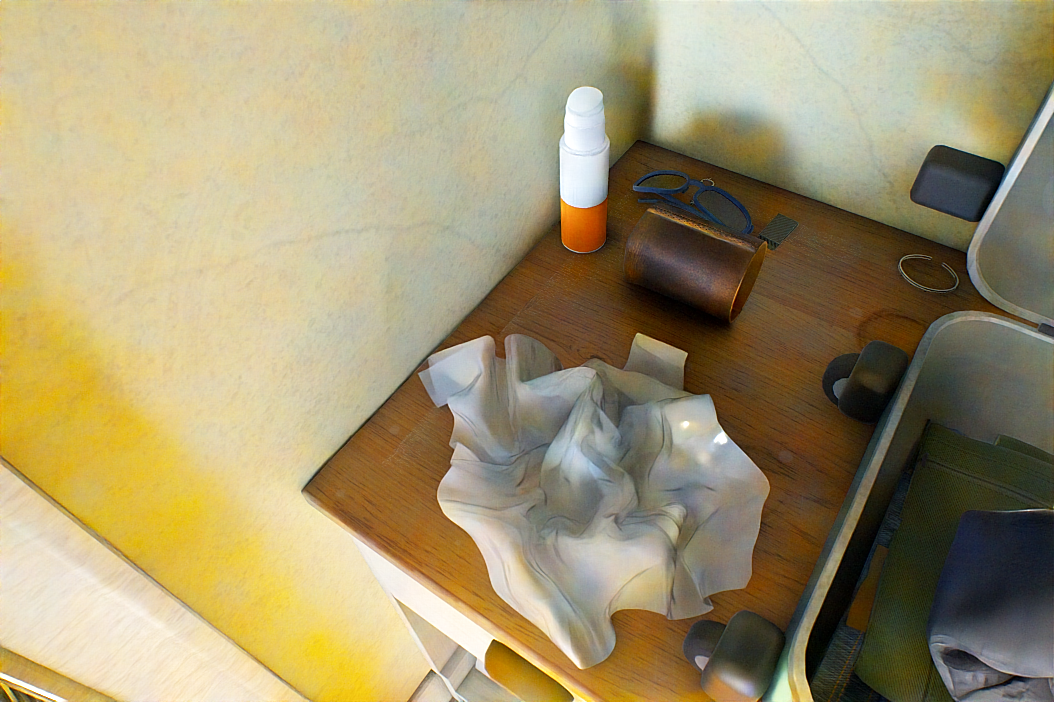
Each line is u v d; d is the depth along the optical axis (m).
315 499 0.596
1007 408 0.566
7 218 0.317
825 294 0.714
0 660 0.397
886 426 0.466
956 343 0.545
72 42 0.308
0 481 0.346
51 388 0.371
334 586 0.731
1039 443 0.564
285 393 0.537
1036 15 0.566
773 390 0.642
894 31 0.640
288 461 0.576
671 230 0.653
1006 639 0.364
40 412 0.371
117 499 0.441
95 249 0.360
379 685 0.958
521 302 0.729
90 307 0.371
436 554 0.559
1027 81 0.602
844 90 0.706
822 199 0.807
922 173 0.529
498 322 0.713
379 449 0.624
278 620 0.666
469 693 1.144
